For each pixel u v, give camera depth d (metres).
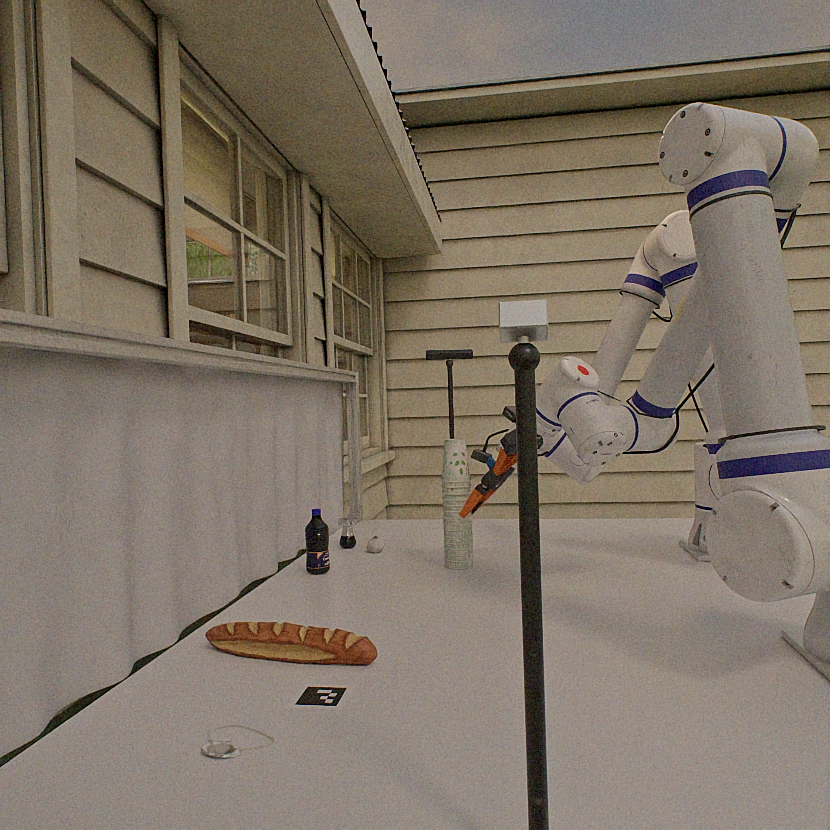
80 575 1.021
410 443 3.904
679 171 1.044
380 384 3.819
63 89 1.088
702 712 0.903
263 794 0.744
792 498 0.910
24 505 0.901
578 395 1.390
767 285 0.970
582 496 3.771
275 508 1.783
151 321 1.383
